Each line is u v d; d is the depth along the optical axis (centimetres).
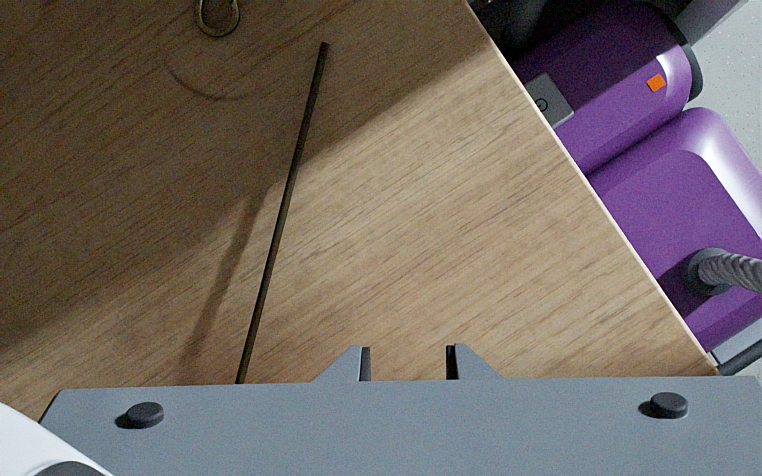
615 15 124.4
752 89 144.9
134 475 16.9
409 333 53.4
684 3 145.8
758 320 126.0
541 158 54.0
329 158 54.1
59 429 18.2
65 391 19.4
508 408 18.4
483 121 54.2
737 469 16.6
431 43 54.5
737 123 144.6
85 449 17.6
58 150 54.3
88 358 53.5
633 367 53.2
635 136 123.8
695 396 18.6
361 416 18.2
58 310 53.7
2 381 53.5
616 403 18.5
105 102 54.5
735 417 18.0
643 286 53.5
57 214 54.1
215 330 53.6
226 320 53.6
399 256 53.7
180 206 54.0
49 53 54.7
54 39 54.7
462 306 53.5
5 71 54.6
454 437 17.6
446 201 53.9
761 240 122.2
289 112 54.3
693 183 122.7
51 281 53.8
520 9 119.5
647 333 53.3
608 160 125.7
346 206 53.9
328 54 54.5
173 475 16.8
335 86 54.4
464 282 53.6
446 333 53.4
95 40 54.7
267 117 54.3
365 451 17.3
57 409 18.8
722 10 126.7
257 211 54.0
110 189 54.1
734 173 123.3
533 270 53.6
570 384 19.1
